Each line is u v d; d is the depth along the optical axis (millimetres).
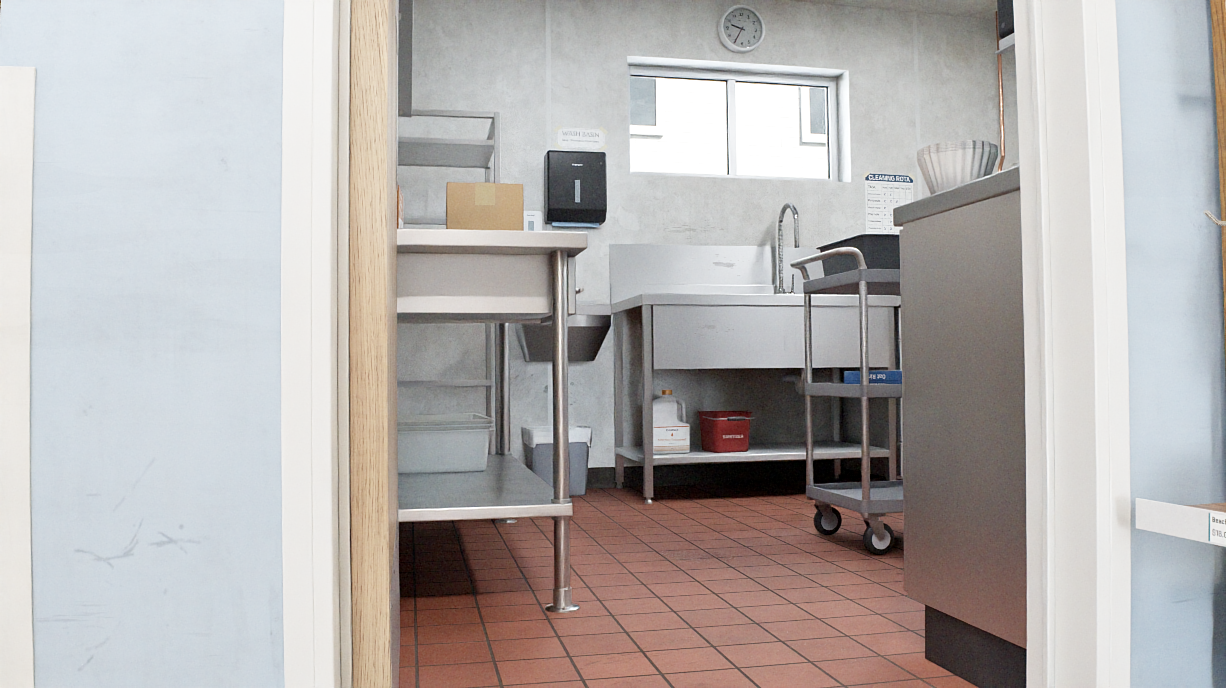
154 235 954
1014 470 1563
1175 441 1190
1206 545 1196
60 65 939
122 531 940
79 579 931
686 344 4124
